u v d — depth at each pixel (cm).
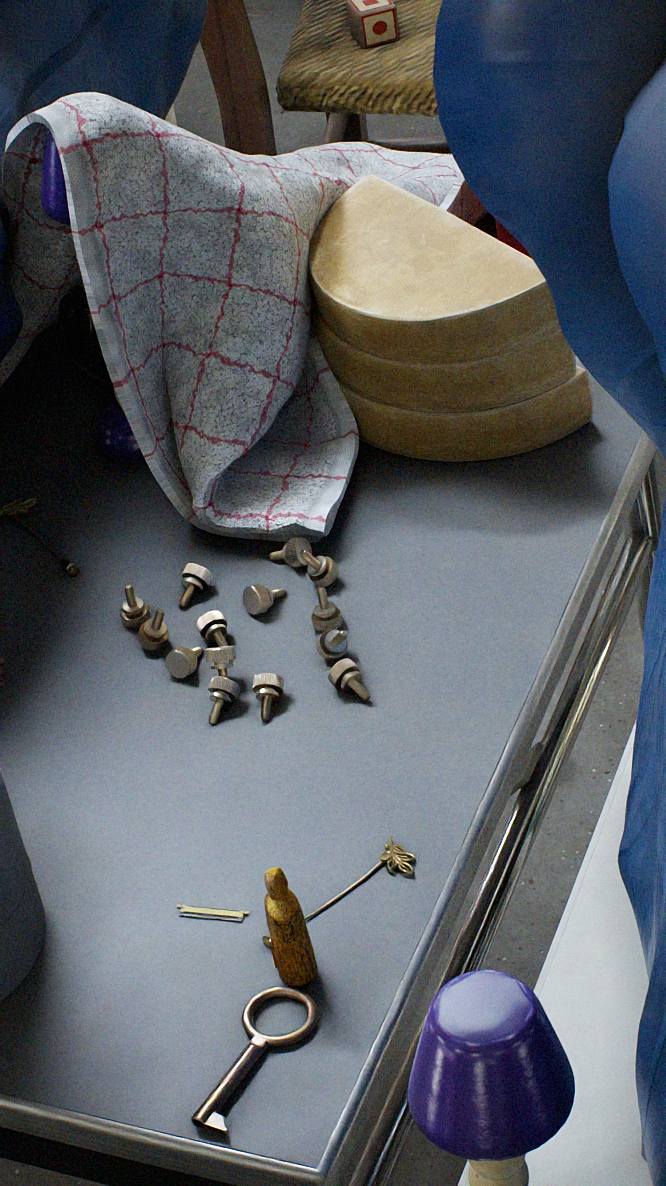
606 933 85.9
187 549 101.2
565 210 44.6
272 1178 76.5
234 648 93.7
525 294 97.0
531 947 178.4
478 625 95.1
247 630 96.7
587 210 44.5
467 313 97.1
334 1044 79.8
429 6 198.9
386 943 83.0
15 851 82.2
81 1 112.9
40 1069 80.5
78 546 102.3
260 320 100.1
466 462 103.2
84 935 85.1
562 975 84.6
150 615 98.2
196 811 89.2
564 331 47.8
